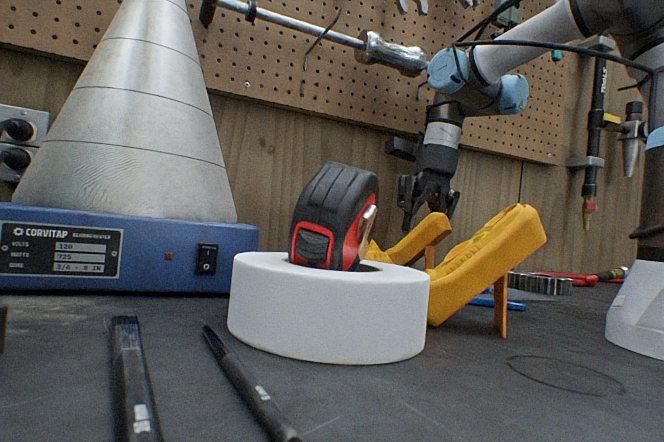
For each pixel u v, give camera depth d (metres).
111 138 0.378
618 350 0.343
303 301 0.242
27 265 0.327
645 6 0.419
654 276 0.347
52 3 0.562
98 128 0.380
